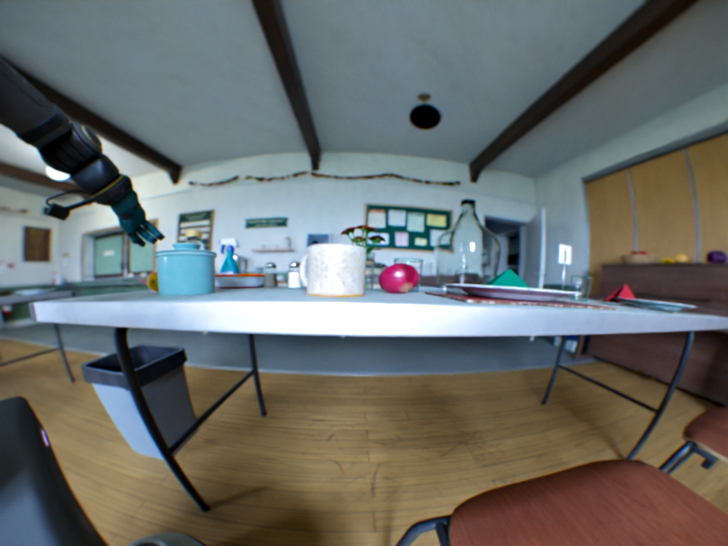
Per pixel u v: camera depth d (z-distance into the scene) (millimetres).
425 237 2943
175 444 398
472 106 1480
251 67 940
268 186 2658
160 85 858
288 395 1217
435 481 620
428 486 599
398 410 1113
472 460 715
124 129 1242
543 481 234
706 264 753
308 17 541
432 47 810
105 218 2457
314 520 449
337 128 2027
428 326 245
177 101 1124
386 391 1332
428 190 2813
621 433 705
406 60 973
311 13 512
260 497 508
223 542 319
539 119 1318
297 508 487
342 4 460
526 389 1302
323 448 792
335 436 878
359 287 325
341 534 407
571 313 256
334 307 235
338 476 643
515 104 1318
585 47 485
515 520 172
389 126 1983
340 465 701
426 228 2917
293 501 513
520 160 2372
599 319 262
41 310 199
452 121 1784
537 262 2560
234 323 231
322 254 298
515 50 696
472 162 2623
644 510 123
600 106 980
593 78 653
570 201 2254
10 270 1562
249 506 464
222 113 1484
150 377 553
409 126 1961
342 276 305
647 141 1006
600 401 1033
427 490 581
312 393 1265
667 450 497
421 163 2716
